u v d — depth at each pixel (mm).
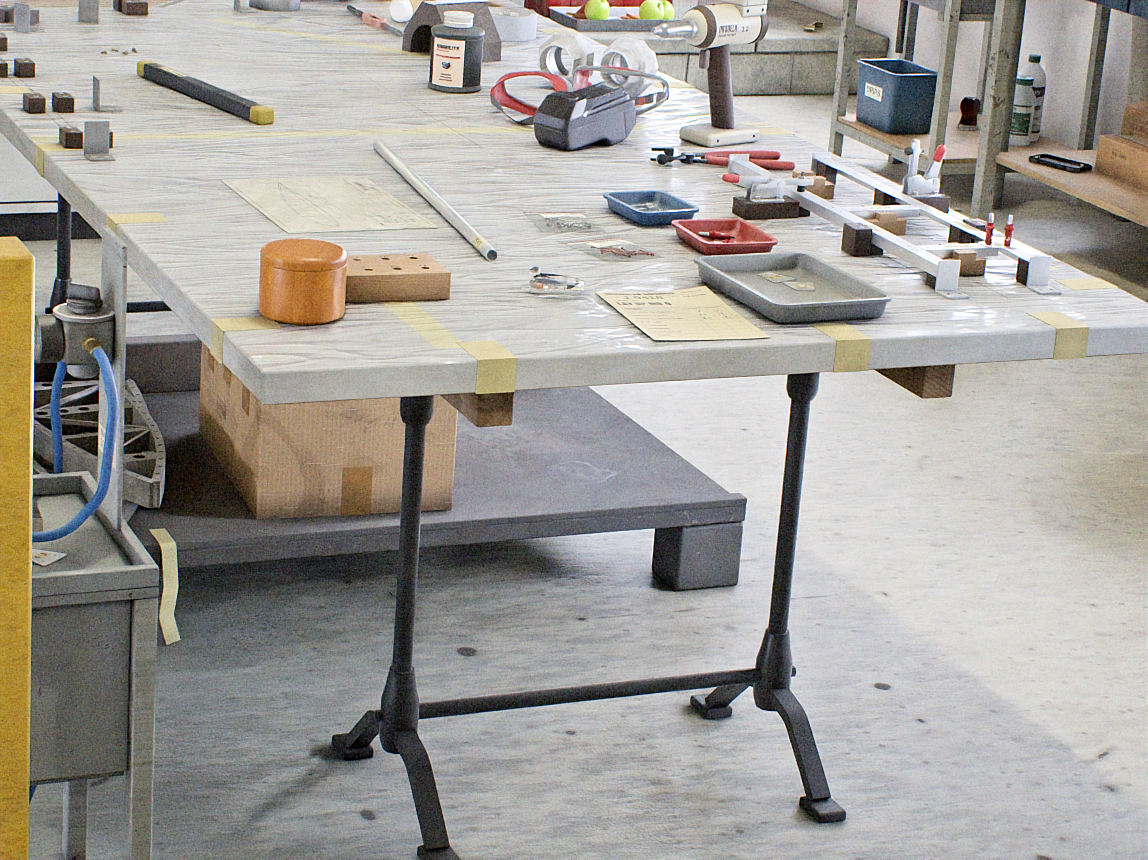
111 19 4910
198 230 3510
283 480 4231
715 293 3397
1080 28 7761
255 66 4587
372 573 4451
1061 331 3357
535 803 3685
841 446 5269
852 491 5018
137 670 2863
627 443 4730
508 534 4307
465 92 4492
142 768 2902
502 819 3632
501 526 4298
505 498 4414
